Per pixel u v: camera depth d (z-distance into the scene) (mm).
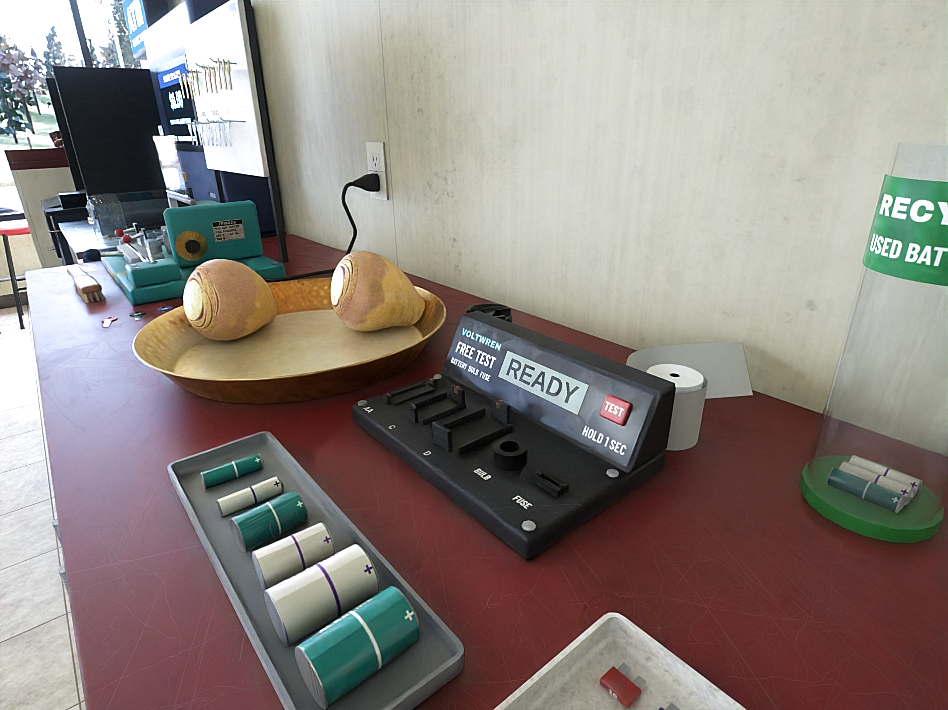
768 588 347
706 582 353
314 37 1178
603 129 675
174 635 321
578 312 788
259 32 1394
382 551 384
